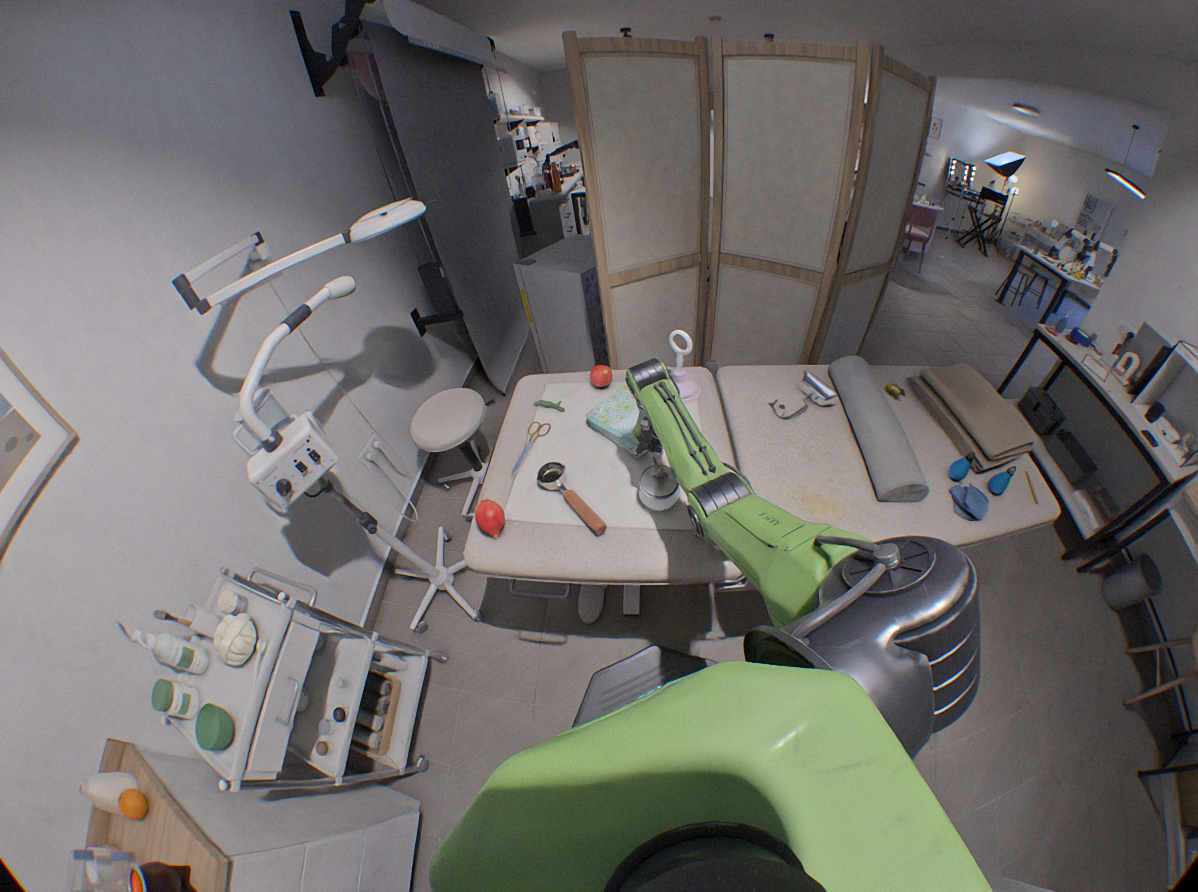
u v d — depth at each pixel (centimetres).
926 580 12.1
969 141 309.5
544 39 225.2
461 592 135.0
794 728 8.4
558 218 280.2
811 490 73.4
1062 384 112.0
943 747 59.9
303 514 99.5
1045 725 43.5
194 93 36.0
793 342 119.7
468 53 124.9
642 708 12.1
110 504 34.8
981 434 64.3
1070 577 74.8
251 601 56.4
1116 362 67.4
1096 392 68.2
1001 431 62.3
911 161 71.6
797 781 7.0
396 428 158.2
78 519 26.1
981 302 251.1
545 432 97.5
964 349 200.1
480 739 93.1
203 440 63.5
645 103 72.4
